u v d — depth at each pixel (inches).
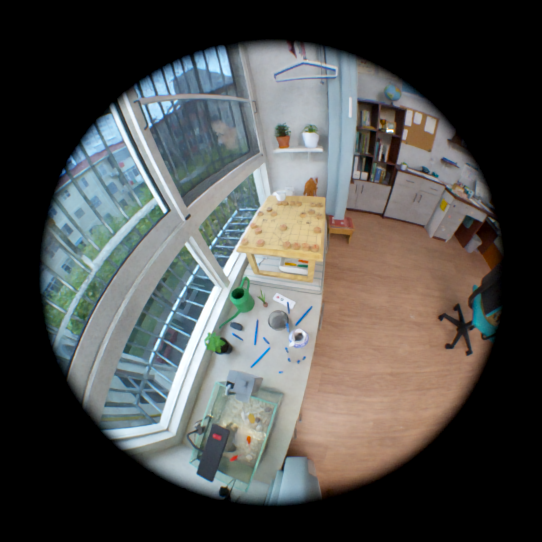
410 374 28.91
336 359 37.88
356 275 53.48
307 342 24.20
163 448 11.46
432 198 48.20
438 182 40.50
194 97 11.45
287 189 47.96
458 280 40.70
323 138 31.17
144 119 7.36
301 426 27.87
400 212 63.62
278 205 35.36
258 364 25.49
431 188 44.02
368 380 31.99
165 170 13.02
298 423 28.54
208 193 21.43
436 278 44.74
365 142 46.60
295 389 21.86
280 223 30.63
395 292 46.15
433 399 21.12
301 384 22.26
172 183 14.61
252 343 28.13
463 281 39.49
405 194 54.82
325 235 40.84
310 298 32.21
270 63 15.99
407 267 51.13
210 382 23.90
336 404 30.07
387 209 65.92
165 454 10.56
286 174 43.76
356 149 50.27
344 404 29.56
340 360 37.46
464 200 32.93
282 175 44.40
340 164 30.07
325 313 47.08
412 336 35.54
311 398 32.46
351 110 18.56
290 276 33.19
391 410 24.53
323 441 24.04
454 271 43.81
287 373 23.84
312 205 32.85
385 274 51.37
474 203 30.64
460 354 24.84
